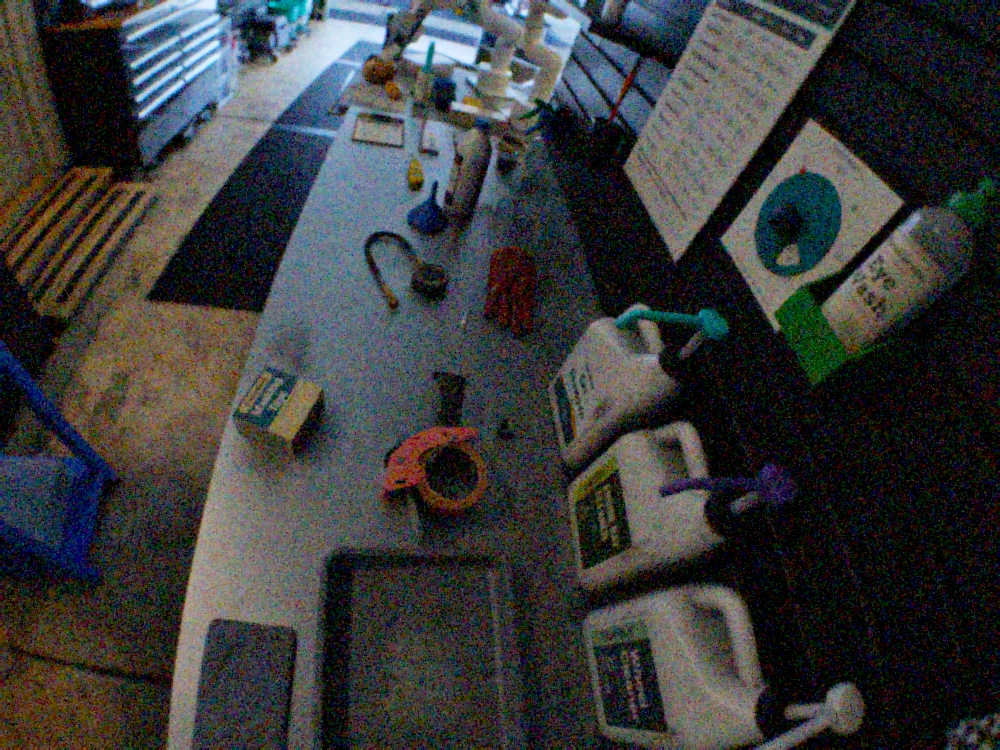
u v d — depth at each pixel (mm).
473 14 1314
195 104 2249
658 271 682
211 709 372
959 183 238
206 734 355
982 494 220
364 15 5146
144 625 1027
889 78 294
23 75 1213
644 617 421
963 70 211
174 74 1854
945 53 222
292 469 559
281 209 2178
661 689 377
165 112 1936
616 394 550
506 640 493
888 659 274
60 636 910
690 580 533
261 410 539
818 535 365
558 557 596
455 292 842
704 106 560
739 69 483
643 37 740
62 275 1463
